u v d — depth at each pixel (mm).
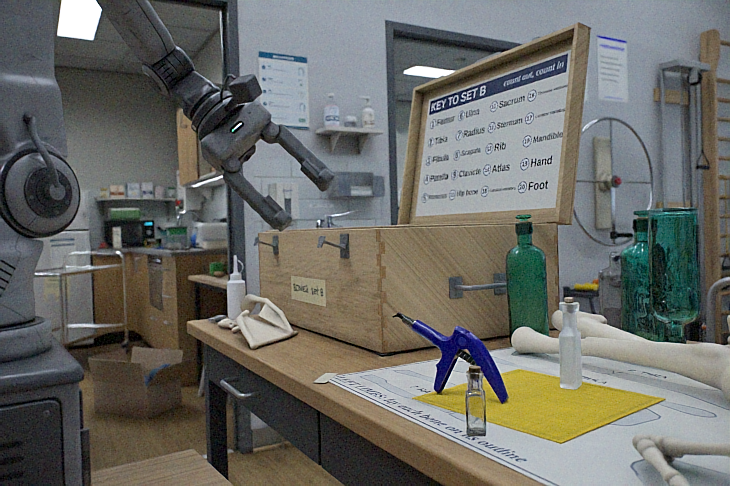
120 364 3291
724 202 4596
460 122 1509
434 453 536
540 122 1262
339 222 2945
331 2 2927
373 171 3042
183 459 819
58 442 438
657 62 4194
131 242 5754
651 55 4161
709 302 1931
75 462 447
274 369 890
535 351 900
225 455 1374
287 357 958
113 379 3344
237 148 683
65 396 443
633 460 500
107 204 6011
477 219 1397
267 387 1007
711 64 4326
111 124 6032
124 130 6093
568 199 1153
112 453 2748
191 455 833
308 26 2865
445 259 1005
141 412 3276
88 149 5926
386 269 947
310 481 2376
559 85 1229
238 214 2685
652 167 4161
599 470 481
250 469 2514
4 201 490
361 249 993
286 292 1295
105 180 6002
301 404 879
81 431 456
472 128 1462
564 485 456
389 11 3093
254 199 681
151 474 770
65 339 4493
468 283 1030
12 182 491
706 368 663
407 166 1651
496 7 3456
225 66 2723
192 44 5259
